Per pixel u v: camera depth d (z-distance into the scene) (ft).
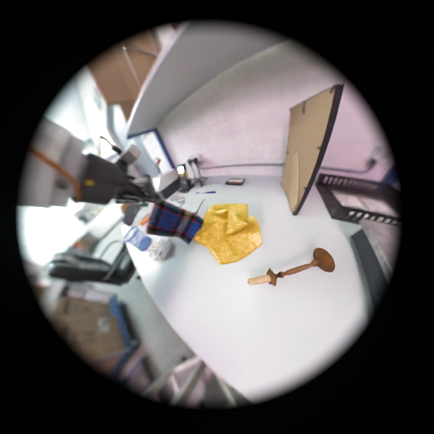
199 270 0.767
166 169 3.287
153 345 1.552
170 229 0.963
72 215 5.947
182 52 0.329
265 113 0.916
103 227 8.253
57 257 0.878
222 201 1.409
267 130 1.080
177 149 2.301
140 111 0.965
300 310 0.333
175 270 0.822
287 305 0.385
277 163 1.363
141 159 4.293
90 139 5.654
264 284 0.534
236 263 0.720
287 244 0.668
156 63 0.373
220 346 0.330
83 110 2.641
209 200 1.538
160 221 0.829
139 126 1.414
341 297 0.256
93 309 1.566
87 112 2.645
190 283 0.697
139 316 2.281
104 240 7.987
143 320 2.167
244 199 1.287
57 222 4.662
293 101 0.630
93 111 2.380
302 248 0.589
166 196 2.129
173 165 2.796
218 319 0.456
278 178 1.424
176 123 1.686
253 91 0.765
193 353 1.364
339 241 0.465
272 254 0.664
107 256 5.586
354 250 0.360
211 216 1.203
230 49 0.357
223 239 0.867
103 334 1.106
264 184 1.411
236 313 0.457
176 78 0.623
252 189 1.406
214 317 0.471
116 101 0.584
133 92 0.662
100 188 0.262
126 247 2.969
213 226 1.022
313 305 0.316
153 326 2.006
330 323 0.208
